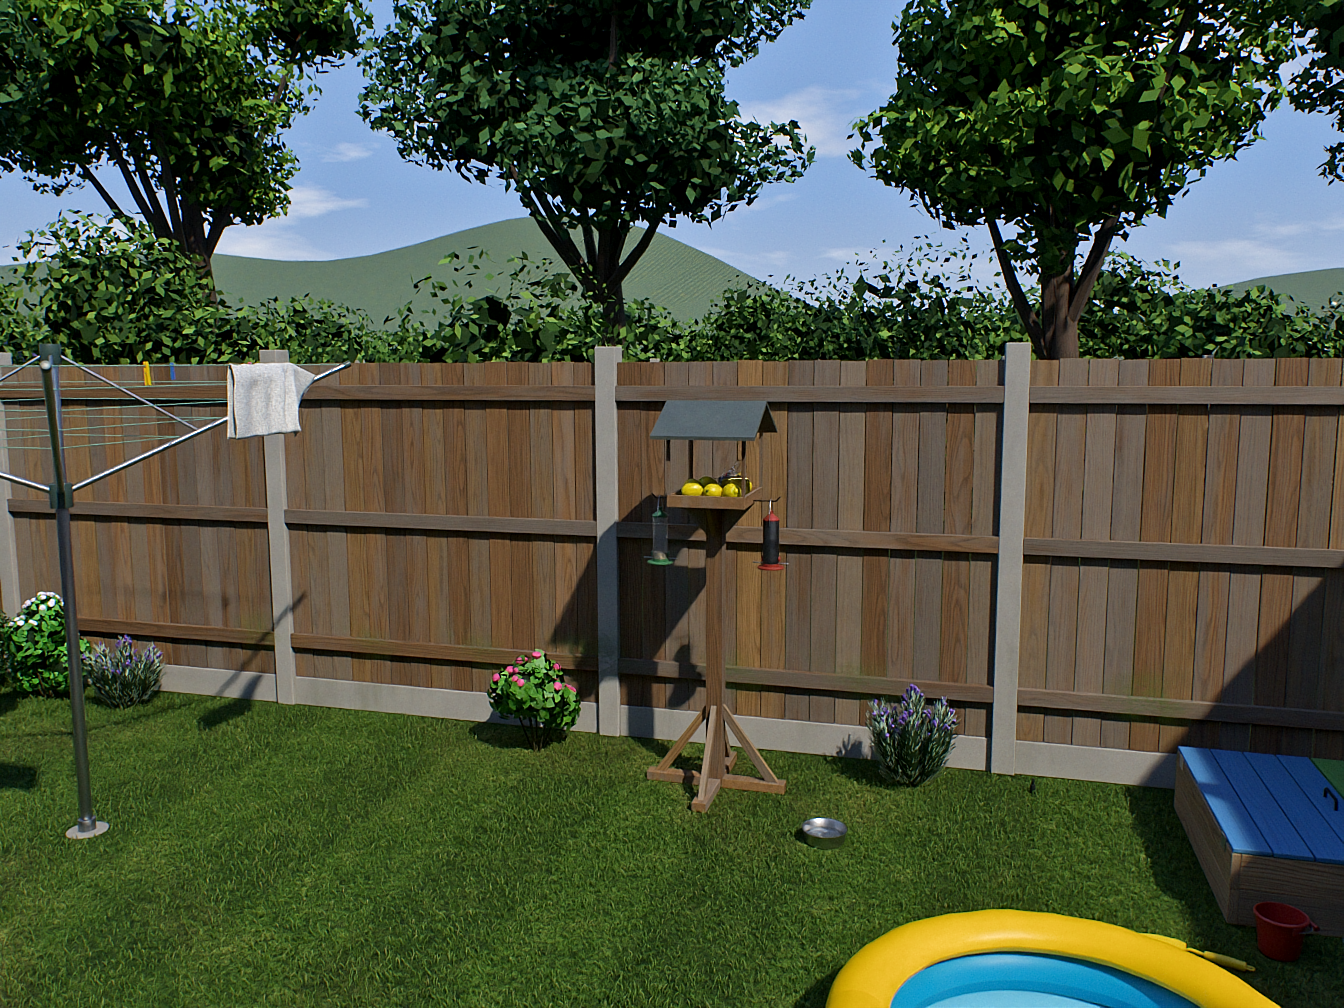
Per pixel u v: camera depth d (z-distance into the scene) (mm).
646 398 4891
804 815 4249
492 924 3436
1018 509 4494
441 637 5384
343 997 3012
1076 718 4563
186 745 5045
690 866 3814
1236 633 4348
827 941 3325
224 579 5706
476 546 5265
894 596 4719
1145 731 4491
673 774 4580
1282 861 3344
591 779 4610
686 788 4525
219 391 5532
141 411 5721
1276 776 3958
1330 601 4234
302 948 3301
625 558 5049
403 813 4267
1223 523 4308
